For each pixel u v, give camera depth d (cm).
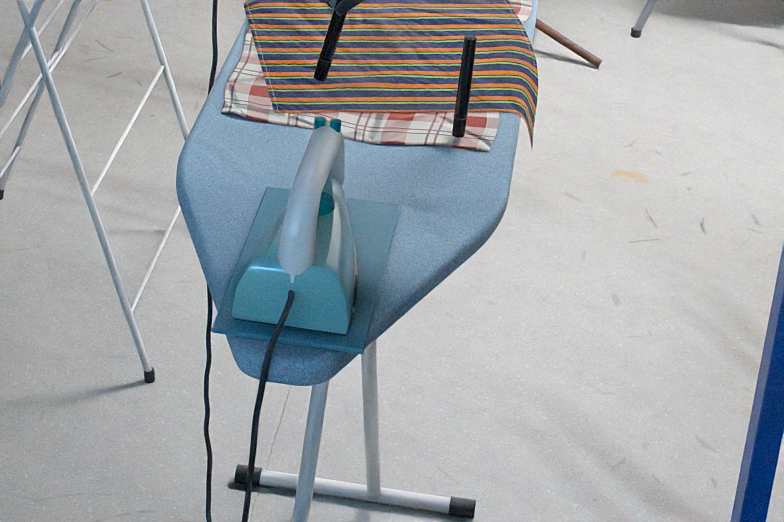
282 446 317.8
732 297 371.8
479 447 322.1
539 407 333.8
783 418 243.0
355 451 318.3
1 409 320.4
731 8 500.0
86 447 313.2
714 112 444.0
